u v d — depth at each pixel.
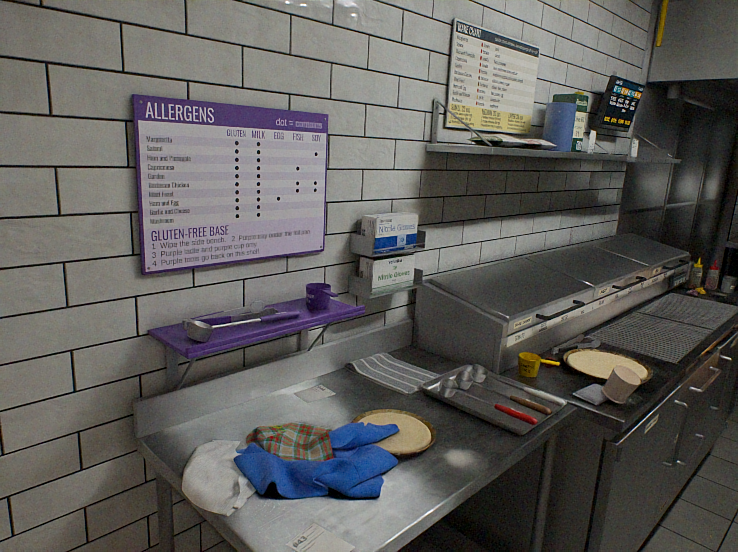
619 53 2.996
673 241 4.493
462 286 2.034
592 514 1.699
